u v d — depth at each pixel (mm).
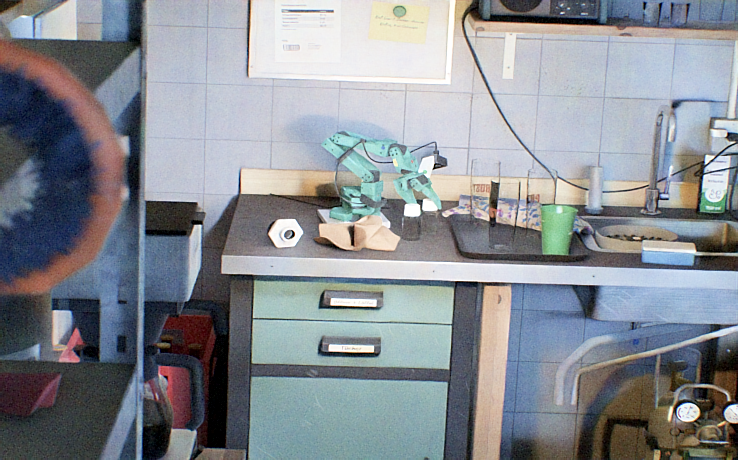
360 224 3773
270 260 3680
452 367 3813
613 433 4509
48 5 3090
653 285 3713
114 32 1486
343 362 3804
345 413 3836
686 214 4260
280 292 3758
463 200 4250
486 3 4007
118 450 1428
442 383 3822
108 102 1269
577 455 4524
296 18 4184
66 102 665
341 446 3857
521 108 4272
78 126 672
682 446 3924
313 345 3792
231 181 4307
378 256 3725
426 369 3813
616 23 4068
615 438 4513
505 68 4232
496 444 3848
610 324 4429
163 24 4198
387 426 3847
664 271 3705
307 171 4284
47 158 664
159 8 4187
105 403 1455
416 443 3859
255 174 4283
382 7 4181
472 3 4200
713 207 4233
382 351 3799
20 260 672
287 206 4176
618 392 4479
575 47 4234
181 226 2420
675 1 4209
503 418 4492
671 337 4442
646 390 4479
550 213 3733
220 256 4358
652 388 4478
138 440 1562
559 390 4075
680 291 3881
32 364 1551
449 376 3819
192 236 2432
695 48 4241
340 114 4267
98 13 4187
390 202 4265
